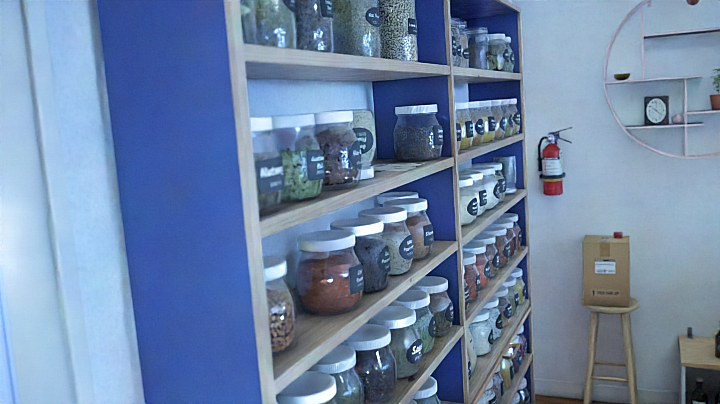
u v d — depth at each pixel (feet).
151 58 2.973
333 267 3.937
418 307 5.282
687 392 11.892
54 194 2.831
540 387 13.084
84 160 3.073
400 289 4.587
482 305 6.676
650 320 12.086
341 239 3.951
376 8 4.444
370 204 6.125
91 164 3.111
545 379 13.046
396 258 4.765
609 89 11.773
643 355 12.229
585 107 11.984
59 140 2.857
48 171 2.804
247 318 2.976
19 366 2.700
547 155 12.009
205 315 3.072
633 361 12.065
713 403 11.400
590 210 12.224
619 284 11.323
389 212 4.825
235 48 2.787
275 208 3.358
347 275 3.963
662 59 11.352
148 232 3.135
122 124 3.099
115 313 3.241
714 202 11.361
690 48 11.151
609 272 11.359
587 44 11.807
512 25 8.668
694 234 11.567
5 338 2.638
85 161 3.078
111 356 3.214
